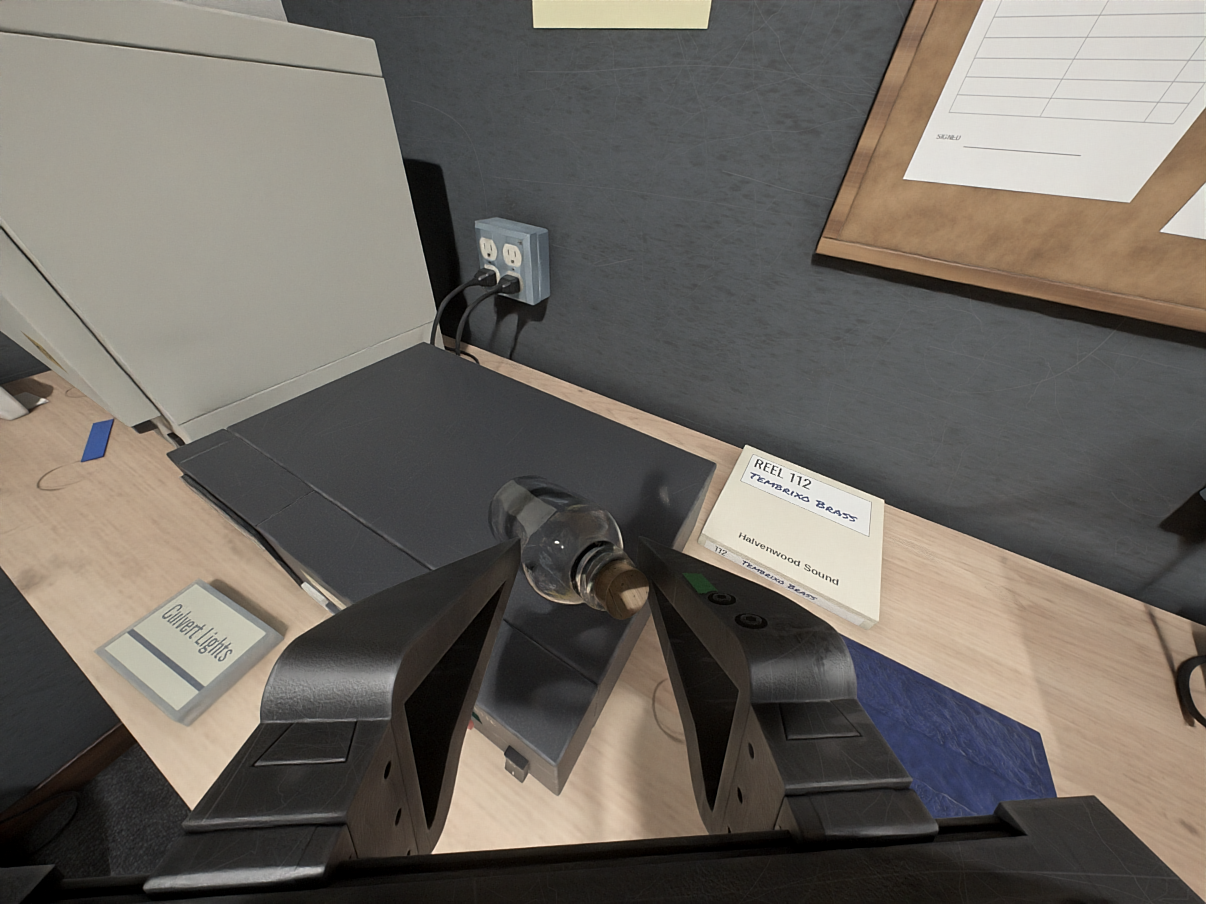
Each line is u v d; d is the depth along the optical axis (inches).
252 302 15.74
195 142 12.87
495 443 15.26
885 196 14.62
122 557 15.35
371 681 2.36
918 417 18.71
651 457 15.39
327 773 2.07
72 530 16.04
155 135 12.11
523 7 17.28
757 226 17.58
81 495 17.34
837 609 15.77
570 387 27.19
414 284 21.77
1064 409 15.92
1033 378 15.85
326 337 18.72
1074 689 14.52
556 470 14.42
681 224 19.07
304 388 18.70
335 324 18.86
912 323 16.79
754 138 15.93
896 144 13.74
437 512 12.54
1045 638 15.96
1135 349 14.03
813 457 22.56
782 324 19.37
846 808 2.05
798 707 2.53
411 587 3.44
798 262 17.58
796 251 17.38
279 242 15.79
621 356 25.20
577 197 20.83
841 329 18.23
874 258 15.64
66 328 12.45
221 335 15.27
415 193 25.99
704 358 22.44
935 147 13.32
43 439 19.63
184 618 13.19
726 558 17.61
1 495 17.01
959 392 17.35
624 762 11.81
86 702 32.11
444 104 21.56
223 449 13.85
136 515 16.81
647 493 13.92
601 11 16.01
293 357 17.79
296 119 14.86
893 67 12.69
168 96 12.05
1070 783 12.33
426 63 20.78
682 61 15.69
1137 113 11.11
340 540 11.50
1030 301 14.66
